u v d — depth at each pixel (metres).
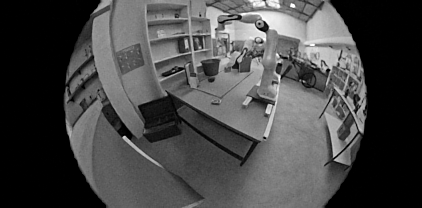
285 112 1.612
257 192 0.610
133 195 0.078
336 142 0.450
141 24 0.781
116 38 0.558
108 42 0.417
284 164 0.807
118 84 0.781
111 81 0.672
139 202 0.071
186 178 0.817
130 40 0.779
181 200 0.278
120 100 0.861
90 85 0.511
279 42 7.481
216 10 6.345
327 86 1.851
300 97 2.014
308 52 4.887
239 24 9.097
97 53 0.327
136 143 1.150
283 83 2.796
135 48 0.907
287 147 1.000
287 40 6.705
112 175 0.067
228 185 0.744
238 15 0.543
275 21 6.252
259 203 0.482
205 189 0.712
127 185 0.093
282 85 2.659
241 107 0.777
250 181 0.746
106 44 0.402
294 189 0.456
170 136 1.314
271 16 6.131
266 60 0.589
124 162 0.170
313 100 1.830
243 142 1.215
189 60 1.716
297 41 5.753
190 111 1.853
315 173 0.454
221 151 1.131
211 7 5.751
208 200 0.596
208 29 1.679
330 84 1.689
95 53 0.295
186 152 1.125
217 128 1.468
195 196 0.502
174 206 0.179
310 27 3.190
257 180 0.738
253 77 1.348
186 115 1.758
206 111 0.761
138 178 0.175
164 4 0.722
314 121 1.230
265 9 5.933
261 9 6.211
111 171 0.074
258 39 0.882
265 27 0.472
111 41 0.506
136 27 0.743
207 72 1.406
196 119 1.659
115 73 0.695
